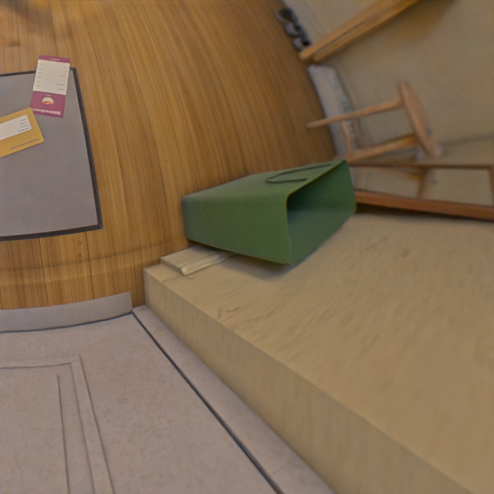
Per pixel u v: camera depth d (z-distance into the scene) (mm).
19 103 631
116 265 507
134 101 647
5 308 467
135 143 608
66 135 606
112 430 134
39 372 281
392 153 390
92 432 135
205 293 297
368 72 491
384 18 331
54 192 560
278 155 601
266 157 599
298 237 264
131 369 253
